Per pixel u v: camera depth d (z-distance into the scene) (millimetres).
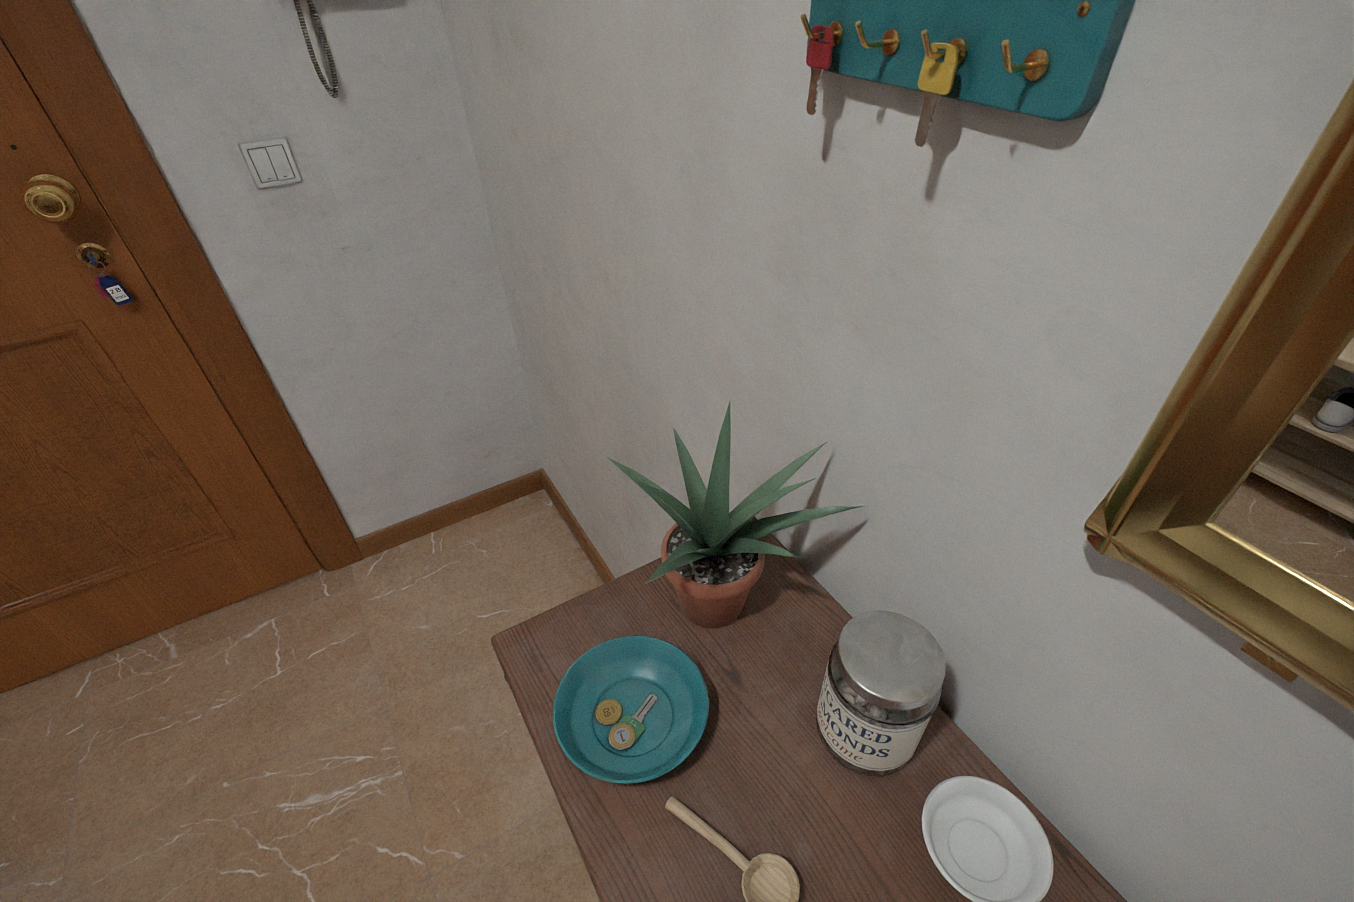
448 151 1331
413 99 1249
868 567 624
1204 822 402
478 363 1639
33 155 1027
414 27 1187
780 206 549
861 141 448
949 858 472
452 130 1313
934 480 503
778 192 545
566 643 631
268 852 1217
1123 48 296
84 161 1052
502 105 1089
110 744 1387
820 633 633
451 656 1532
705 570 595
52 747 1386
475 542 1813
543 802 1273
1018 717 515
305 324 1375
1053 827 495
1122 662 413
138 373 1269
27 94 988
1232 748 369
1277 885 374
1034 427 408
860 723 476
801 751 544
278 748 1371
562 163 946
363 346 1465
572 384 1324
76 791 1313
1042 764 510
